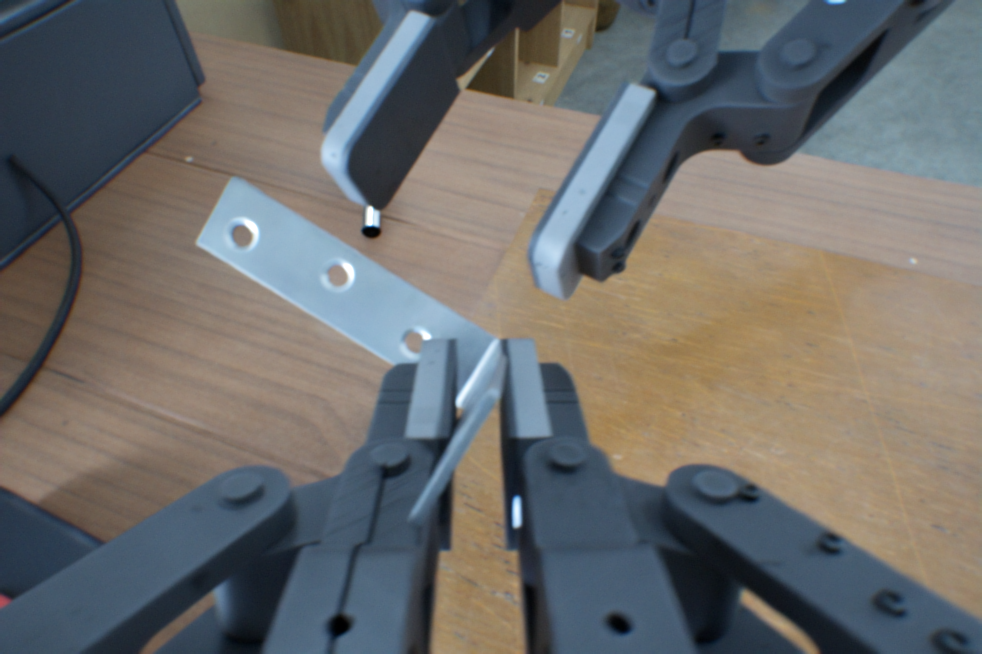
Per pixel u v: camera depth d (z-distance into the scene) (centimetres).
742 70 11.9
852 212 39.0
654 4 14.6
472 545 26.5
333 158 13.0
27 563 22.6
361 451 9.0
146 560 7.2
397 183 14.7
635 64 220.7
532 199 40.5
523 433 9.6
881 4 11.2
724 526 7.7
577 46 215.0
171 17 43.4
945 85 207.5
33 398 31.7
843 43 11.1
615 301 34.7
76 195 40.1
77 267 36.6
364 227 37.6
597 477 8.5
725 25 235.7
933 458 28.6
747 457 28.8
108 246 38.4
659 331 33.3
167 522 7.8
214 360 32.9
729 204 39.8
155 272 37.0
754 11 241.7
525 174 42.1
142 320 34.7
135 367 32.8
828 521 26.9
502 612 24.8
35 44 35.5
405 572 6.4
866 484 27.9
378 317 14.7
